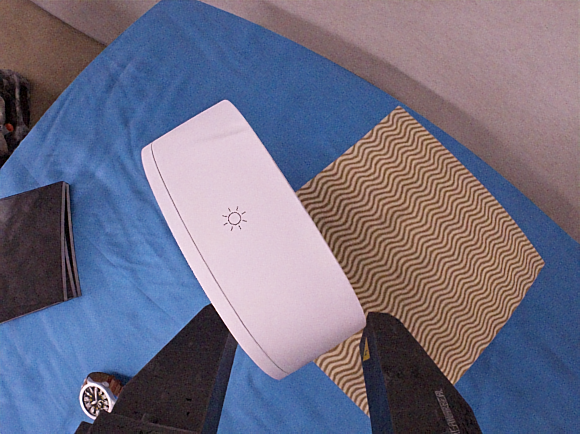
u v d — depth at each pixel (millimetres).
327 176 402
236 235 117
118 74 444
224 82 437
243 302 114
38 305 336
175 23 471
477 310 362
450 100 529
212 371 107
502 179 409
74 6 1213
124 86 437
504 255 380
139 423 77
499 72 402
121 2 924
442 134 423
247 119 422
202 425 86
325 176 402
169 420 86
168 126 419
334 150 412
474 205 396
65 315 352
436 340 353
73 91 437
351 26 525
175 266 373
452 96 517
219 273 115
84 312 355
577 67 315
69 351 341
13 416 316
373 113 428
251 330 115
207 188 121
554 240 387
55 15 1528
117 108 427
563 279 373
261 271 116
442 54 452
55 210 359
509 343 352
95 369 337
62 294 333
